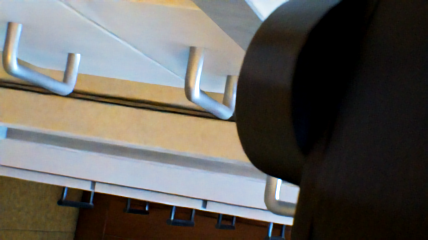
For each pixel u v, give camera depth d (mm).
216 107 896
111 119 1262
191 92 826
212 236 2905
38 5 757
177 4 672
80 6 730
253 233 2881
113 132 1259
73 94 1290
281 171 50
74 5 730
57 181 2022
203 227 2914
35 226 2704
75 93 1290
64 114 1276
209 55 860
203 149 1232
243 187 1928
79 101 1274
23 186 2593
